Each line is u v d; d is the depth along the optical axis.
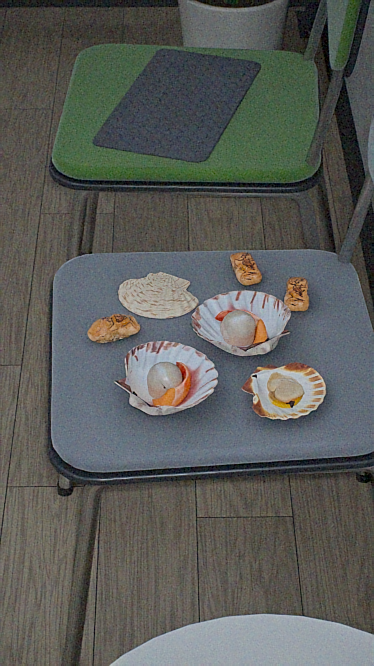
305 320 1.830
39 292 2.655
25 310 2.611
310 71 2.371
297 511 2.204
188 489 2.242
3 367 2.480
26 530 2.170
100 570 2.106
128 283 1.880
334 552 2.136
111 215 2.863
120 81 2.341
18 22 3.558
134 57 2.409
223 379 1.735
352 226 1.899
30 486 2.246
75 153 2.158
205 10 3.064
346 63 2.028
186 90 2.312
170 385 1.683
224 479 2.260
